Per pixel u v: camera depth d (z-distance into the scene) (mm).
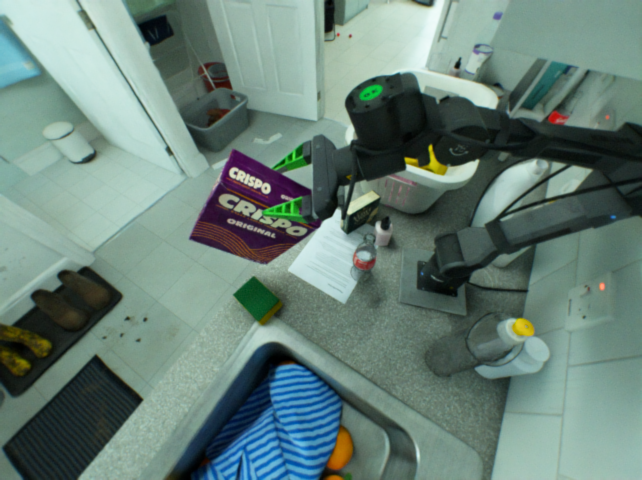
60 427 1206
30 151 2037
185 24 2318
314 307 616
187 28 2346
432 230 735
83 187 2030
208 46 2583
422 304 609
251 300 585
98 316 1484
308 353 559
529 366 430
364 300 625
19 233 1309
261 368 643
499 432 487
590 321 401
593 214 379
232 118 2190
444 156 294
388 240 685
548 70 862
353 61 3156
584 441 331
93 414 1233
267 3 1824
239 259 1688
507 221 467
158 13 1947
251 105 2553
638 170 299
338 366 544
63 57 1561
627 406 304
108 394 1274
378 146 288
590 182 388
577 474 320
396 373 540
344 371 540
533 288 617
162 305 1523
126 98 1578
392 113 260
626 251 413
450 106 283
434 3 4235
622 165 305
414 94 248
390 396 515
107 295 1507
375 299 626
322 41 2008
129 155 2232
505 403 512
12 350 1341
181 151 1877
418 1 4204
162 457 465
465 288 642
